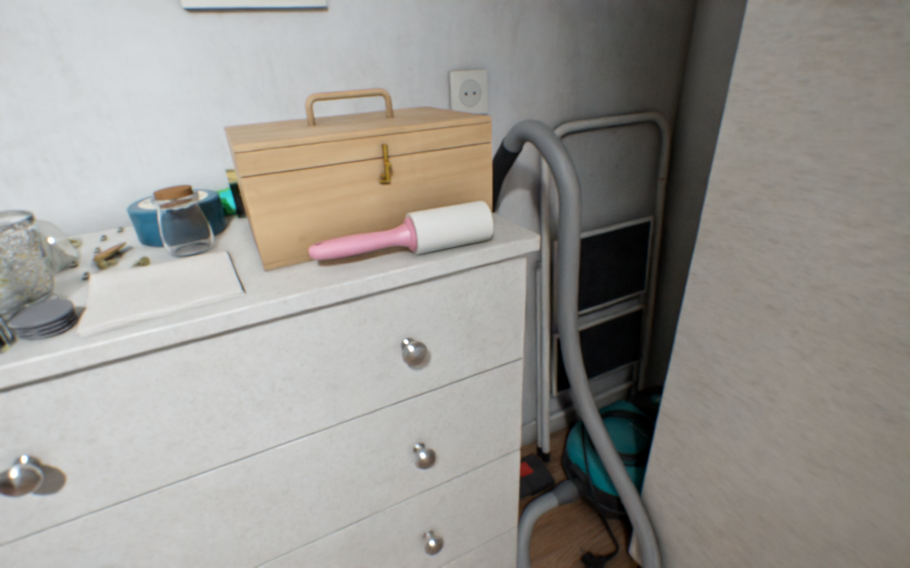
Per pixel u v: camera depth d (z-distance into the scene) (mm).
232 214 757
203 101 723
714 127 1117
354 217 568
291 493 604
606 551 1133
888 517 556
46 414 433
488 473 780
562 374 1295
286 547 638
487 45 894
